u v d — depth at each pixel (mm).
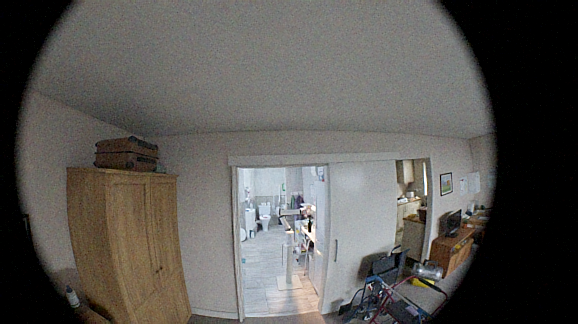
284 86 834
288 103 1046
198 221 1529
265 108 1128
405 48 399
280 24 423
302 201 3816
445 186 1482
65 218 589
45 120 466
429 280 958
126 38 373
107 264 560
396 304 677
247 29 446
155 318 706
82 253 562
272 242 3948
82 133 814
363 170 1527
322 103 1026
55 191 544
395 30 336
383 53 471
